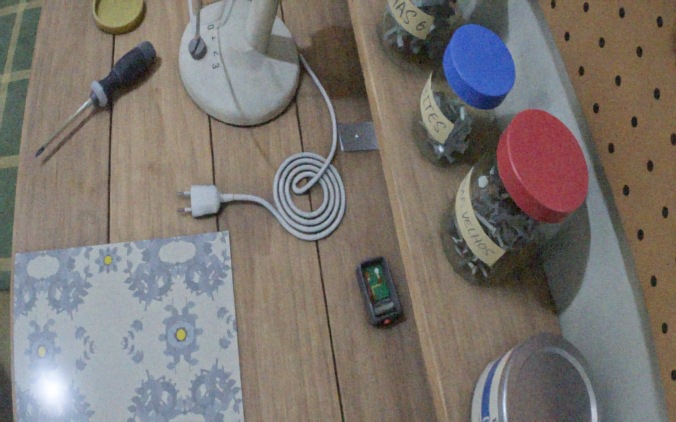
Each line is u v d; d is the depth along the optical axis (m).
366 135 0.725
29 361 0.497
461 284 0.381
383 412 0.580
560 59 0.371
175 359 0.543
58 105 0.627
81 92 0.643
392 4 0.416
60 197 0.582
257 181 0.656
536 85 0.402
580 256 0.364
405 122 0.429
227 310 0.578
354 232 0.662
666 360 0.257
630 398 0.313
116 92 0.656
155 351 0.541
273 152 0.680
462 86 0.350
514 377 0.303
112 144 0.626
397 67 0.452
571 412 0.307
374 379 0.592
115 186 0.605
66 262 0.552
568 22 0.331
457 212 0.358
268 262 0.616
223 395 0.541
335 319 0.609
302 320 0.599
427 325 0.361
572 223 0.371
